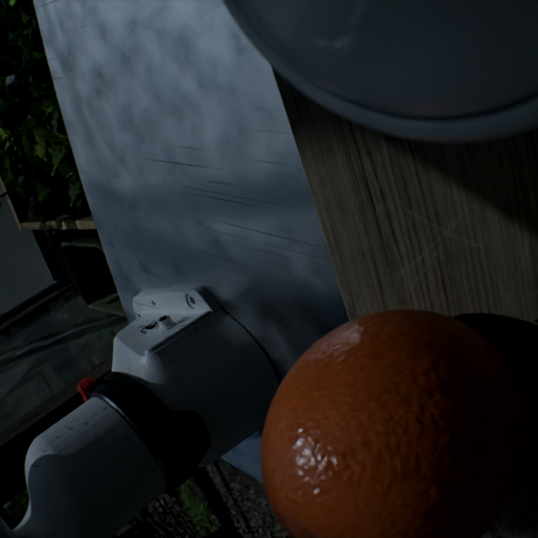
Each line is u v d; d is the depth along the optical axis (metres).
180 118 0.465
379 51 0.078
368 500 0.124
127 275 0.667
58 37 0.534
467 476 0.125
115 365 0.566
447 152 0.154
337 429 0.131
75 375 3.213
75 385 1.371
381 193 0.177
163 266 0.598
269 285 0.491
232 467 2.311
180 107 0.458
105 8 0.461
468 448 0.126
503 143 0.141
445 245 0.169
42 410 1.298
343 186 0.186
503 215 0.151
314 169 0.190
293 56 0.092
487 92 0.074
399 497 0.123
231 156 0.445
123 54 0.475
